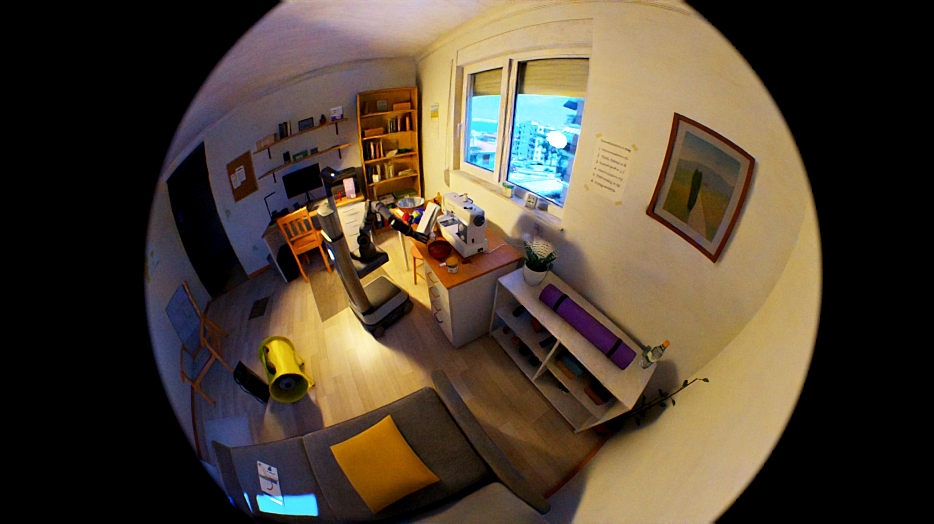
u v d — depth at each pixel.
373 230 2.940
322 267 2.243
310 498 0.328
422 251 1.346
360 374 1.358
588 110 0.752
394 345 1.600
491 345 1.680
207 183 1.293
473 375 1.472
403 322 1.783
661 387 0.849
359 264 1.386
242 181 1.247
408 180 2.903
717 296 0.520
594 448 1.008
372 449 0.614
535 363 1.435
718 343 0.520
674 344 0.760
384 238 2.780
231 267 2.032
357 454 0.574
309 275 2.113
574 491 0.633
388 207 2.703
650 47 0.287
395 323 1.765
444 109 1.745
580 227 1.107
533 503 0.455
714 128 0.297
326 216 0.966
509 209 1.568
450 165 2.060
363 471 0.520
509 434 1.140
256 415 0.750
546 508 0.430
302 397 1.075
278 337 1.085
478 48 1.023
